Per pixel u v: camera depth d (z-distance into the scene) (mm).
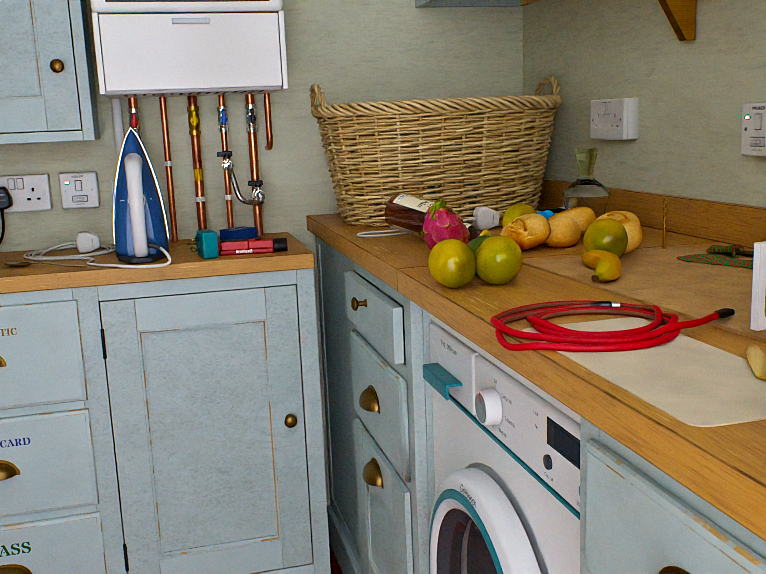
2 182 2044
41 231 2117
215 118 2171
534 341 932
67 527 1865
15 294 1766
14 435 1803
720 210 1537
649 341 881
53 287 1765
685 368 810
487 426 1207
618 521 773
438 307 1210
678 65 1658
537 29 2241
